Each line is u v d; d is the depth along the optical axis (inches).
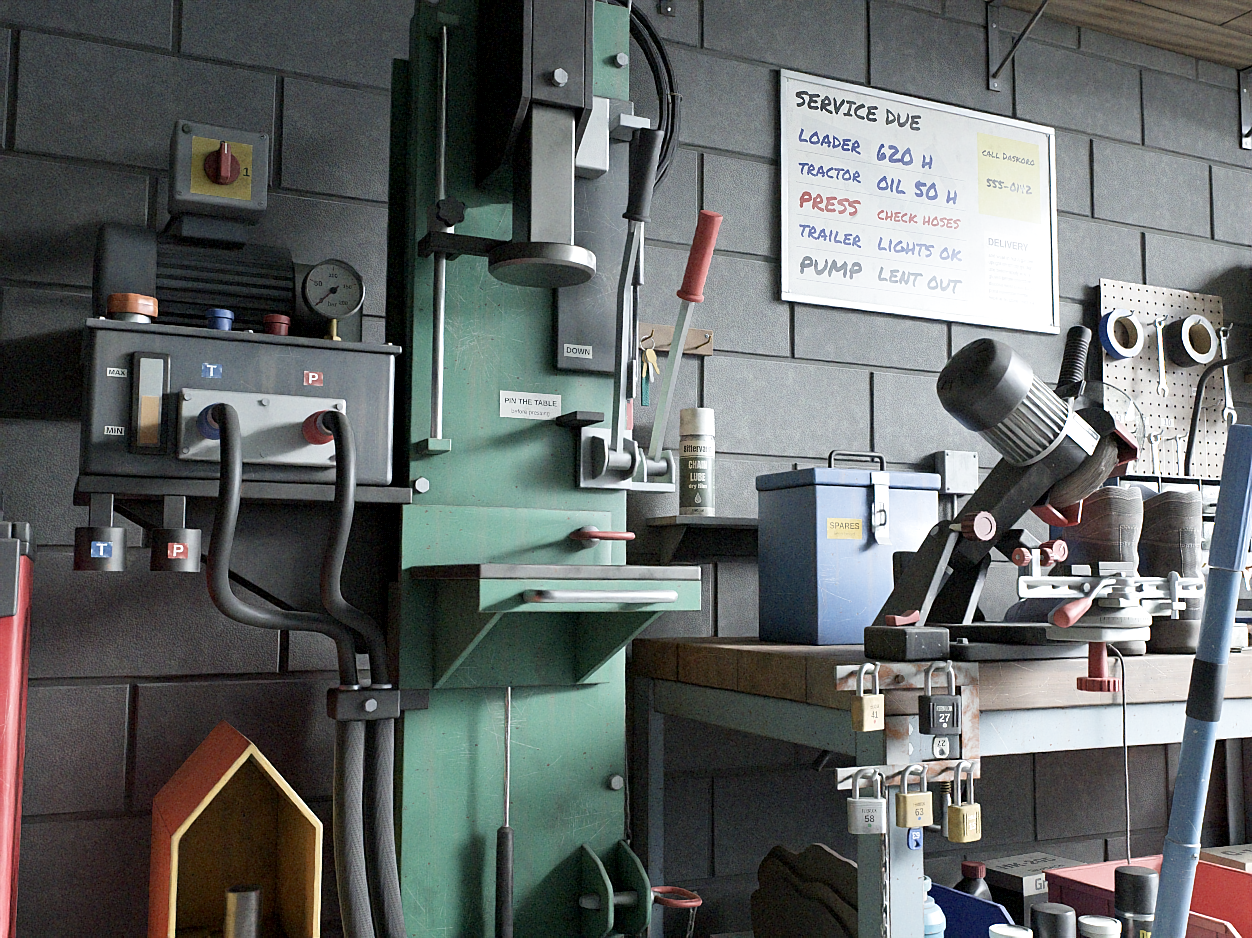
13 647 45.62
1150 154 114.45
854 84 100.31
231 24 78.65
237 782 60.87
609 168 64.59
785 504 81.27
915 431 100.05
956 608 67.92
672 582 52.61
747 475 92.78
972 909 81.13
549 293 63.18
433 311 59.17
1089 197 110.90
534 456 62.13
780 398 94.60
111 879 71.83
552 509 61.65
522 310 62.46
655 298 90.51
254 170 58.72
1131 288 110.67
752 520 87.13
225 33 78.44
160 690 73.76
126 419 53.01
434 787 58.61
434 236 57.75
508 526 60.53
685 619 89.57
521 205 57.27
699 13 94.34
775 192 95.87
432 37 61.49
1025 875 89.07
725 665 74.55
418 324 60.02
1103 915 78.85
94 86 74.76
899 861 60.16
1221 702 57.99
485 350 61.43
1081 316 109.04
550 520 61.52
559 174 57.21
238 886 54.13
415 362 59.81
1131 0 106.51
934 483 82.38
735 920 89.41
